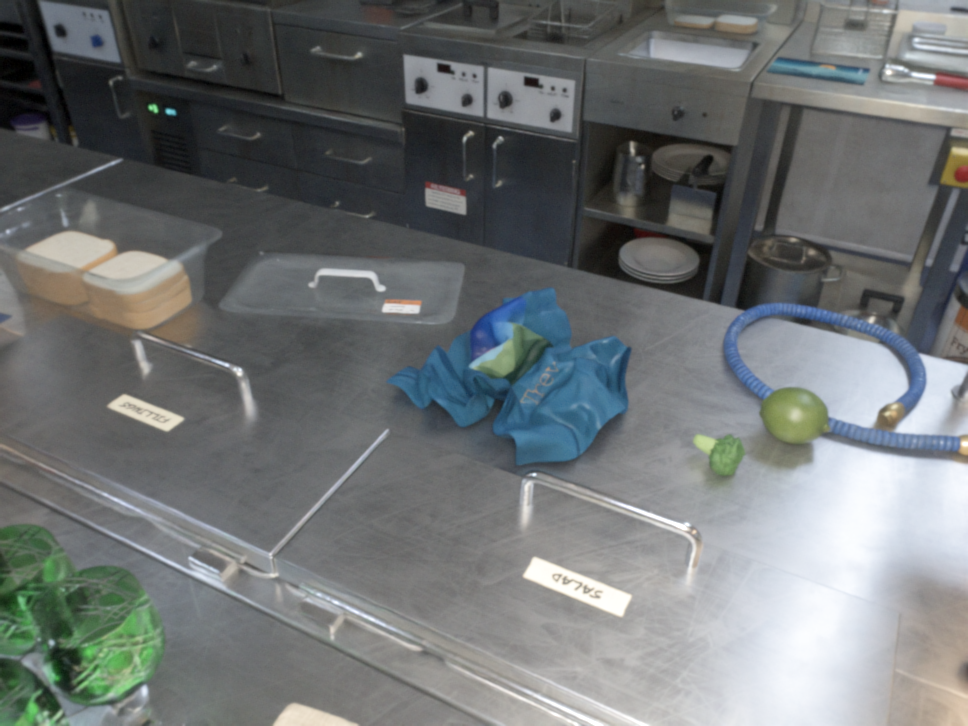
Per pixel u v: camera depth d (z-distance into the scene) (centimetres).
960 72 199.2
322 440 82.6
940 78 193.3
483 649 62.6
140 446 81.6
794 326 107.3
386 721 61.3
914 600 70.9
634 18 253.4
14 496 80.4
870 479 83.4
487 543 71.4
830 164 281.5
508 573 68.7
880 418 89.6
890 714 62.1
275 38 266.0
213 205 137.1
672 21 250.5
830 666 61.6
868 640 63.5
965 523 78.4
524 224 252.0
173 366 93.0
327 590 68.7
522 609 65.7
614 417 91.3
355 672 64.7
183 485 77.1
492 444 87.4
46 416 85.4
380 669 65.3
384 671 65.1
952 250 200.5
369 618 66.6
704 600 66.6
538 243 253.3
